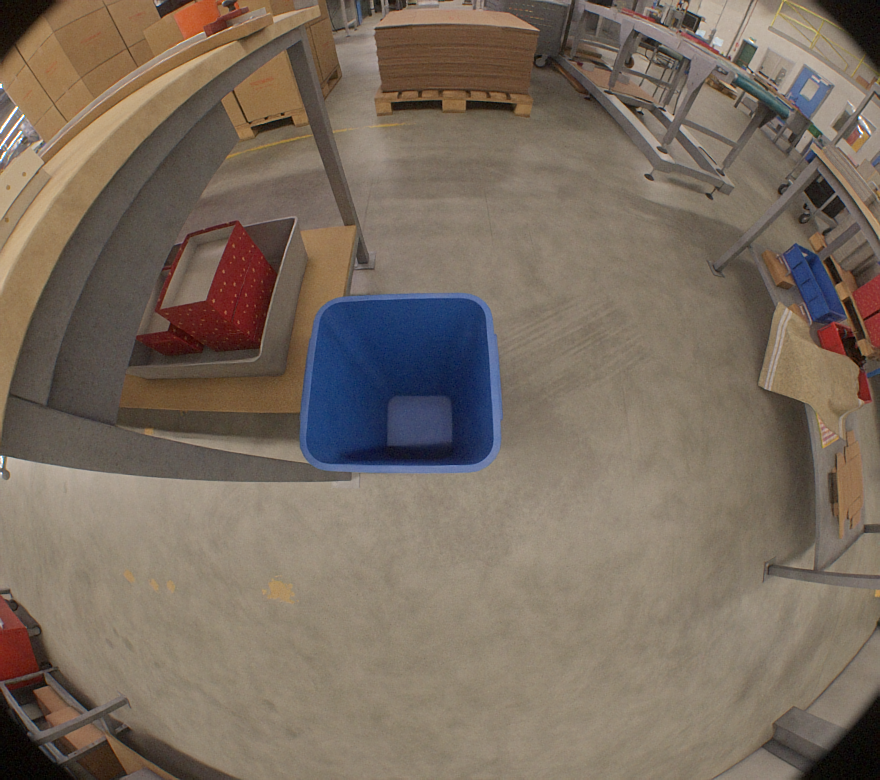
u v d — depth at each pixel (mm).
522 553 812
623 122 1344
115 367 208
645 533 807
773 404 919
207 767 405
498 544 823
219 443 920
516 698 645
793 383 743
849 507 502
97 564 730
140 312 238
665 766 394
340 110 1605
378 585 788
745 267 1159
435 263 1118
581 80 1619
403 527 843
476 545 824
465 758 549
